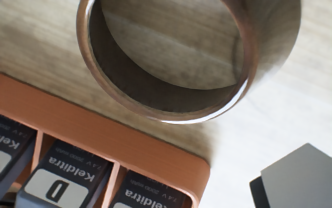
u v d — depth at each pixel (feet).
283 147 0.938
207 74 0.906
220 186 1.020
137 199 0.950
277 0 0.749
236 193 1.018
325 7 0.796
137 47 0.917
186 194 0.994
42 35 0.957
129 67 0.899
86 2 0.755
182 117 0.809
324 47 0.827
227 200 1.032
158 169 0.943
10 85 0.999
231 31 0.856
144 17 0.885
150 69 0.932
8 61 1.007
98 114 1.005
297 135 0.918
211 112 0.790
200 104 0.839
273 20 0.744
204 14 0.854
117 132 0.981
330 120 0.887
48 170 0.949
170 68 0.920
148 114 0.822
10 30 0.971
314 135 0.909
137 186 0.970
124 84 0.848
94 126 0.978
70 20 0.926
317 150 0.230
